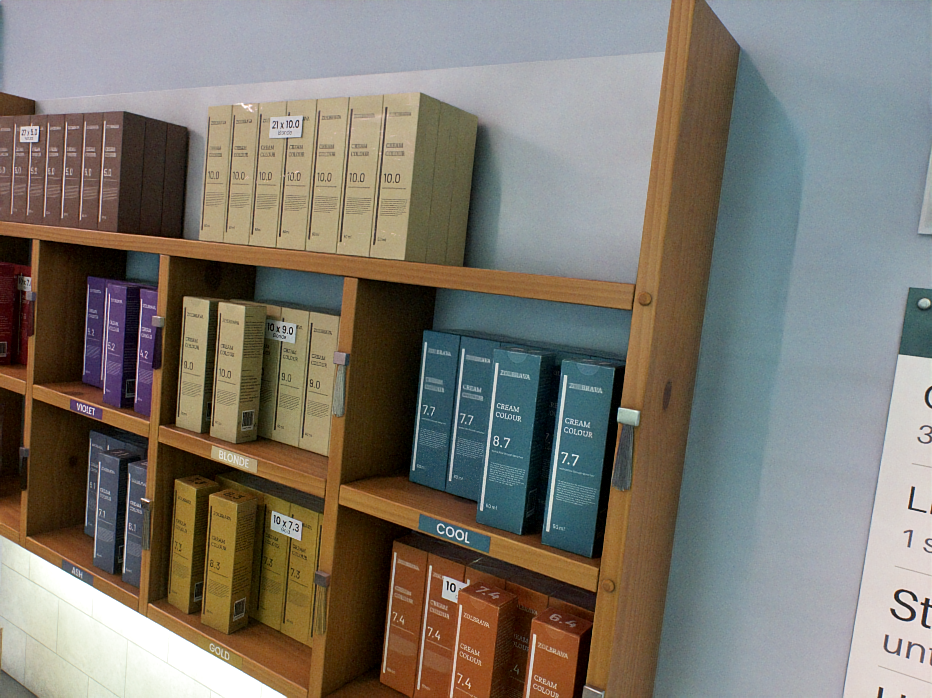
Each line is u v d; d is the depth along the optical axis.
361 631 0.778
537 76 0.731
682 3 0.523
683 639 0.673
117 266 1.107
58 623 1.252
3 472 1.291
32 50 1.265
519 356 0.618
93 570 0.965
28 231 1.023
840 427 0.598
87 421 1.102
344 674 0.764
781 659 0.627
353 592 0.758
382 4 0.844
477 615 0.647
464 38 0.785
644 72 0.672
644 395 0.547
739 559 0.644
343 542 0.733
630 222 0.683
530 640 0.620
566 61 0.713
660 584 0.651
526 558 0.604
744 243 0.635
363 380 0.724
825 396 0.603
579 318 0.713
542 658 0.614
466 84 0.777
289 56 0.928
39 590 1.284
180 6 1.043
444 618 0.727
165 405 0.876
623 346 0.690
